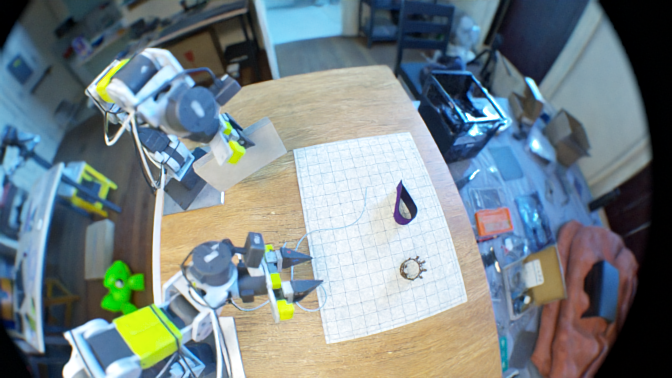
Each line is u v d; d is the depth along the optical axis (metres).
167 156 0.464
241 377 0.374
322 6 2.892
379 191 0.567
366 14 2.070
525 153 0.853
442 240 0.495
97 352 0.120
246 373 0.386
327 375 0.380
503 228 0.694
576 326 0.338
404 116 0.677
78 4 1.436
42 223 0.658
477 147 0.757
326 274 0.487
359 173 0.593
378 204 0.552
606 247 0.421
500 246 0.677
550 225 0.670
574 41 0.581
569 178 0.746
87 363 0.098
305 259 0.409
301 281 0.349
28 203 0.747
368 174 0.590
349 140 0.643
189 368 0.220
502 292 0.595
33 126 1.553
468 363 0.343
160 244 0.540
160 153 0.446
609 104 0.484
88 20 1.941
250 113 0.725
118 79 0.186
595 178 0.710
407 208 0.539
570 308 0.376
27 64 1.125
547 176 0.781
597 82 0.530
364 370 0.379
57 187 0.831
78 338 0.114
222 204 0.580
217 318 0.246
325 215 0.550
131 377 0.130
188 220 0.569
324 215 0.550
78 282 1.188
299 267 0.501
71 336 0.108
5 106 0.911
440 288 0.444
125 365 0.129
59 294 1.109
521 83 1.396
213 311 0.249
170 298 0.269
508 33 1.296
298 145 0.649
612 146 0.533
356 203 0.558
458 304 0.419
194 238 0.545
